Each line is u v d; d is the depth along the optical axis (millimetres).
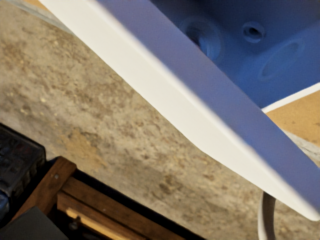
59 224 2695
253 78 230
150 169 2246
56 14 198
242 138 120
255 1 223
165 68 115
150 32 113
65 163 2511
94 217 2430
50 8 195
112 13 111
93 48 201
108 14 111
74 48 1900
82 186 2479
